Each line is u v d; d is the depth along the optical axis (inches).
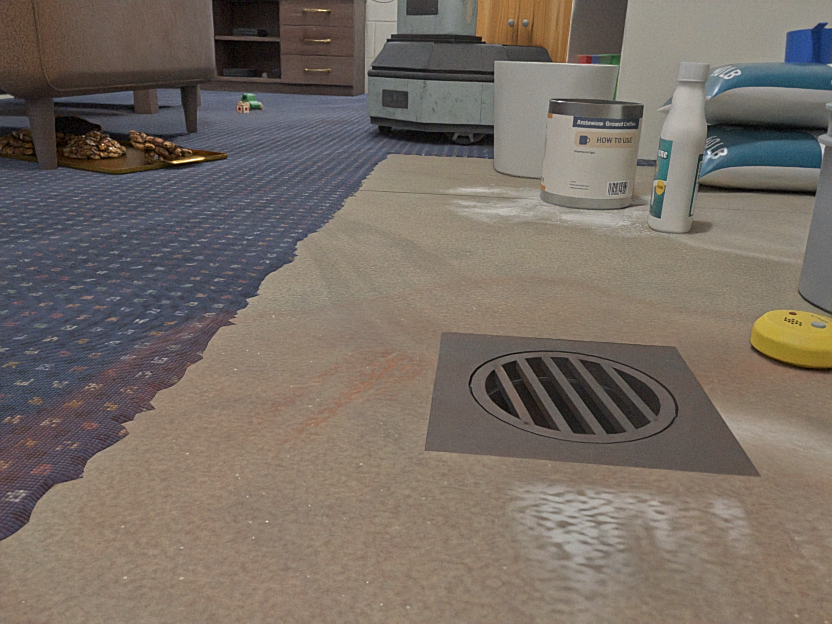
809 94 49.87
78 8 49.30
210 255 31.61
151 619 11.64
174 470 15.76
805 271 28.90
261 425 17.78
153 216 38.45
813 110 50.56
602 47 107.59
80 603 11.92
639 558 13.50
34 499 14.47
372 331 24.06
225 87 152.76
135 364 20.55
